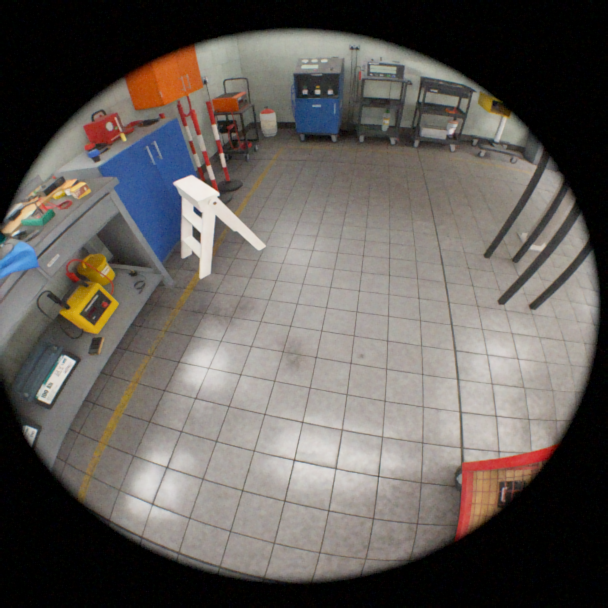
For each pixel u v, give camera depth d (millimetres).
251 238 1985
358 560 907
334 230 2230
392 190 2600
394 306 1707
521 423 1198
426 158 3080
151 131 1619
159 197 1836
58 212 1054
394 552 913
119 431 1294
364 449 1202
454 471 1103
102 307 1498
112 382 1472
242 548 962
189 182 1674
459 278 1827
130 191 1563
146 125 1741
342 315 1686
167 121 1741
